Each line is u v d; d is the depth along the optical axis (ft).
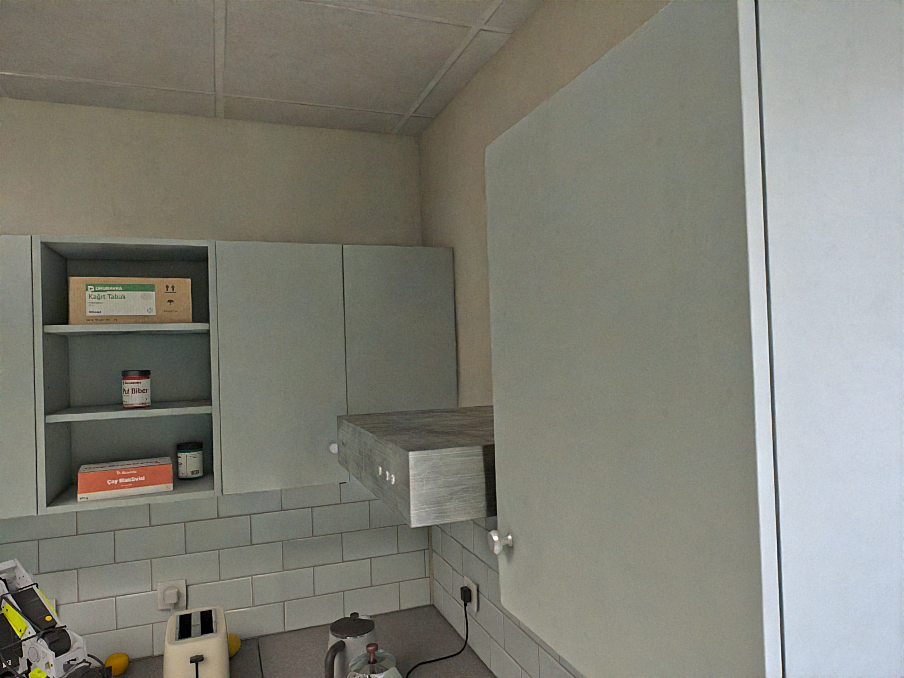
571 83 2.368
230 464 5.750
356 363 6.189
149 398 5.840
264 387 5.874
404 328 6.374
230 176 6.853
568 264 2.420
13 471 5.154
